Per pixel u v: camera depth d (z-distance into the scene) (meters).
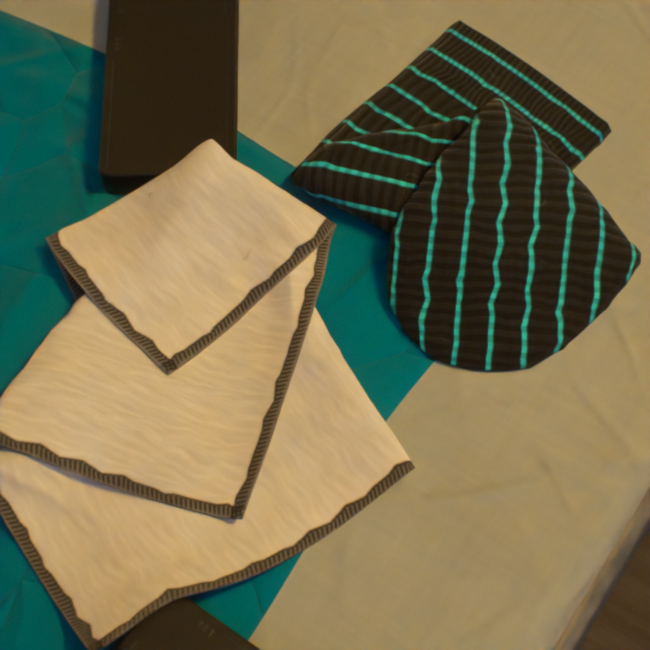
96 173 0.527
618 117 0.536
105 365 0.480
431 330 0.490
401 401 0.483
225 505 0.461
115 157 0.515
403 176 0.506
